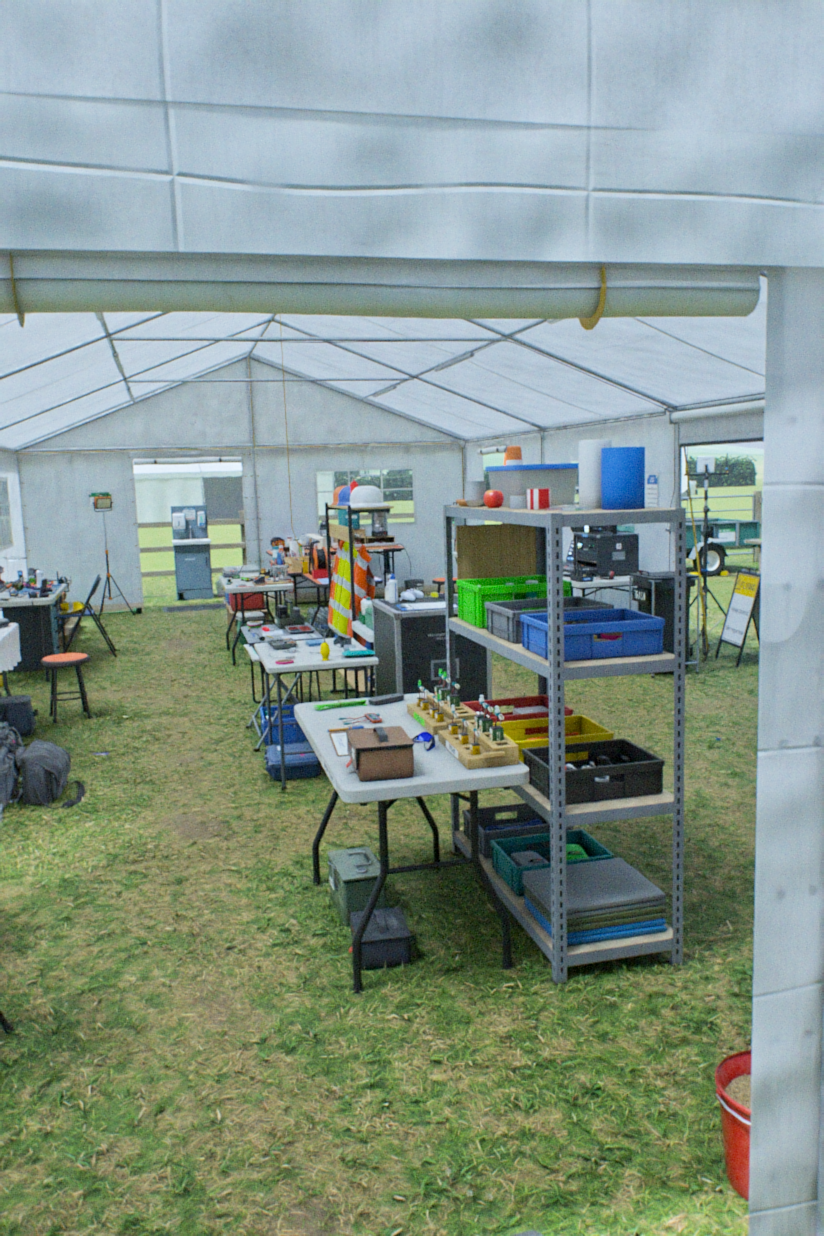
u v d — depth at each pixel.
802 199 1.609
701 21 1.528
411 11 1.417
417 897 3.921
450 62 1.440
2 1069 2.851
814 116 1.597
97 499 12.347
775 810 1.796
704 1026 2.955
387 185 1.444
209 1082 2.738
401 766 3.042
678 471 8.197
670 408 8.129
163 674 8.704
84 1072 2.824
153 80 1.346
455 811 4.366
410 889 4.004
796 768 1.794
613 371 7.876
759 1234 1.918
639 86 1.516
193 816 4.966
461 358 8.817
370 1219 2.229
